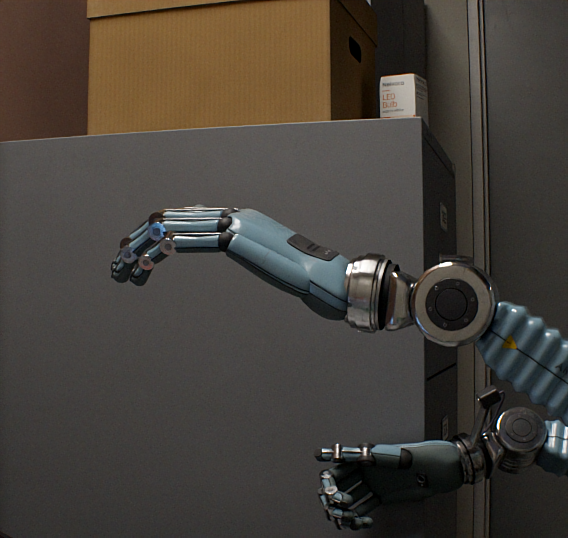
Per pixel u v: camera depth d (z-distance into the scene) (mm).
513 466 1239
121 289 1376
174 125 1452
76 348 1391
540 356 753
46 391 1401
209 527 1332
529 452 1208
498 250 2859
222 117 1430
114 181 1385
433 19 2850
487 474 1236
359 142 1298
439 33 2844
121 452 1369
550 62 2836
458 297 764
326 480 1198
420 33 2699
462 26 2827
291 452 1307
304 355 1307
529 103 2848
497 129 2870
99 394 1380
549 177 2827
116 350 1375
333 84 1399
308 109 1393
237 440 1326
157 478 1354
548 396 754
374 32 1663
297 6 1403
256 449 1319
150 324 1364
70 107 1677
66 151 1406
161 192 1366
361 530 1280
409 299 783
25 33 1523
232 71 1428
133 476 1363
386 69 2097
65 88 1659
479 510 2783
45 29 1587
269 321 1321
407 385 1271
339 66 1438
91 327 1386
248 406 1324
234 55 1428
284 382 1313
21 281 1417
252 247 799
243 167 1337
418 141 1278
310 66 1394
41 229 1412
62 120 1649
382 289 791
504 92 2868
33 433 1405
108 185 1387
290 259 807
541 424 1227
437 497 1408
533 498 2807
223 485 1329
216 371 1337
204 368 1342
